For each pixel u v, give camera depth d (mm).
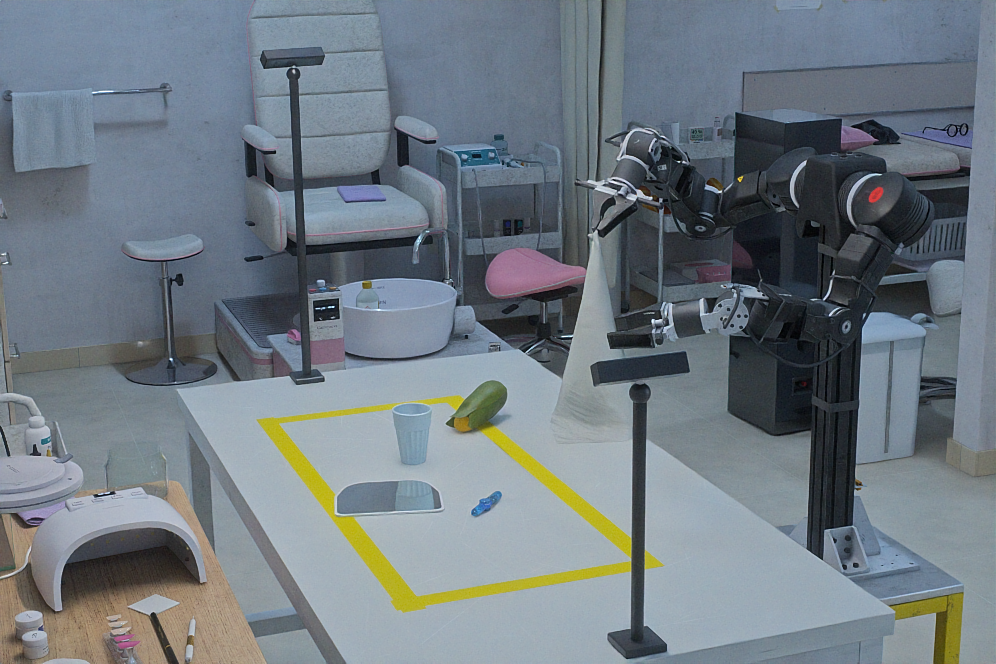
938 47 6929
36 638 2030
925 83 6936
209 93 5903
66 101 5654
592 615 2201
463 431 2949
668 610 2213
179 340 6078
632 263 6673
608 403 2913
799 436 5122
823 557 2964
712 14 6523
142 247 5672
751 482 4730
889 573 2939
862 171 2768
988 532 4342
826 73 6757
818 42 6722
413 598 2260
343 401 3144
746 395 5238
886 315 4935
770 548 2418
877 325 4822
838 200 2757
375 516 2561
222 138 5960
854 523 2971
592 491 2656
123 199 5889
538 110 6364
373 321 4983
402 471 2759
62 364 5948
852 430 2918
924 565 2981
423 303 5344
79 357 5963
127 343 6013
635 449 2031
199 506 3261
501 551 2419
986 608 3885
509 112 6324
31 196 5774
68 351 5944
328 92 5770
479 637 2140
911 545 4263
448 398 3153
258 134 5430
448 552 2417
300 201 3182
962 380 4773
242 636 2086
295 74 3112
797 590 2272
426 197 5587
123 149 5845
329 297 4805
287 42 5720
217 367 5950
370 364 5013
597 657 2080
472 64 6224
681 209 3044
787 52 6683
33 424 2862
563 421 2992
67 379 5824
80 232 5865
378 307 5160
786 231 4948
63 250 5859
